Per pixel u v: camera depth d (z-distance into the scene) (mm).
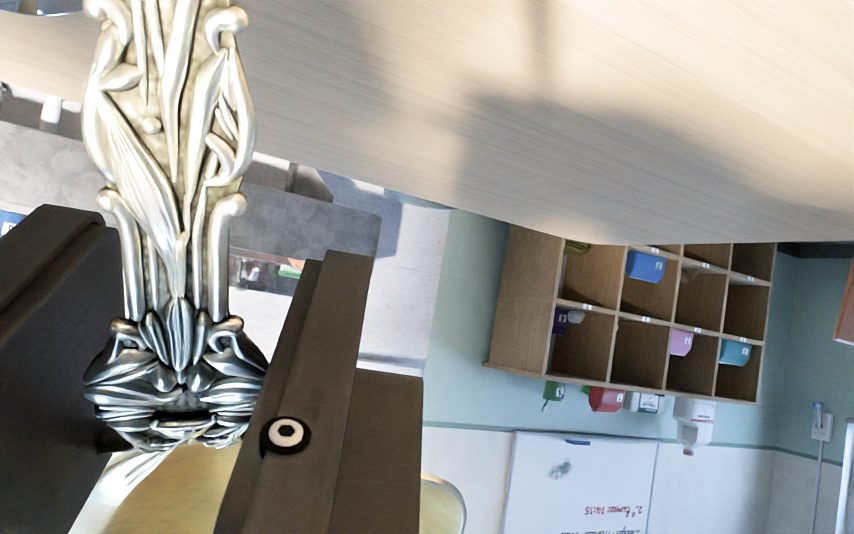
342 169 556
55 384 63
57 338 62
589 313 2795
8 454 56
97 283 69
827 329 3793
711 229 558
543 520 2956
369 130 427
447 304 2690
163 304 56
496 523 2840
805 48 236
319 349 57
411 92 345
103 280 70
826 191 400
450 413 2707
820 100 276
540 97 323
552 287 2515
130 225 50
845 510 3622
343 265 70
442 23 261
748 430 3770
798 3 209
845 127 300
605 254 2780
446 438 2699
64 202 1583
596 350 2727
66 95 461
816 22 218
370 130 427
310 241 1908
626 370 3006
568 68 284
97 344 72
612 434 3198
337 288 66
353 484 56
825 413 3680
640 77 282
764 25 225
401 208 2571
